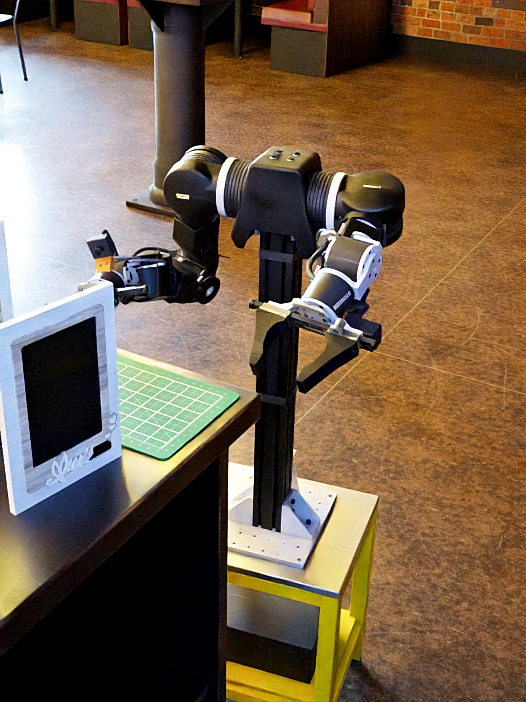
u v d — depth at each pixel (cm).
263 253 168.6
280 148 166.8
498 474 297.5
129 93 682.1
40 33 855.5
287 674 205.1
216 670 153.4
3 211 478.0
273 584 187.0
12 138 583.0
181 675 157.6
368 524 201.7
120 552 153.3
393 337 373.8
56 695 153.3
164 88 458.4
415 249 450.2
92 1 812.3
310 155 163.8
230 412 126.5
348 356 119.9
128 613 158.7
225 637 151.8
